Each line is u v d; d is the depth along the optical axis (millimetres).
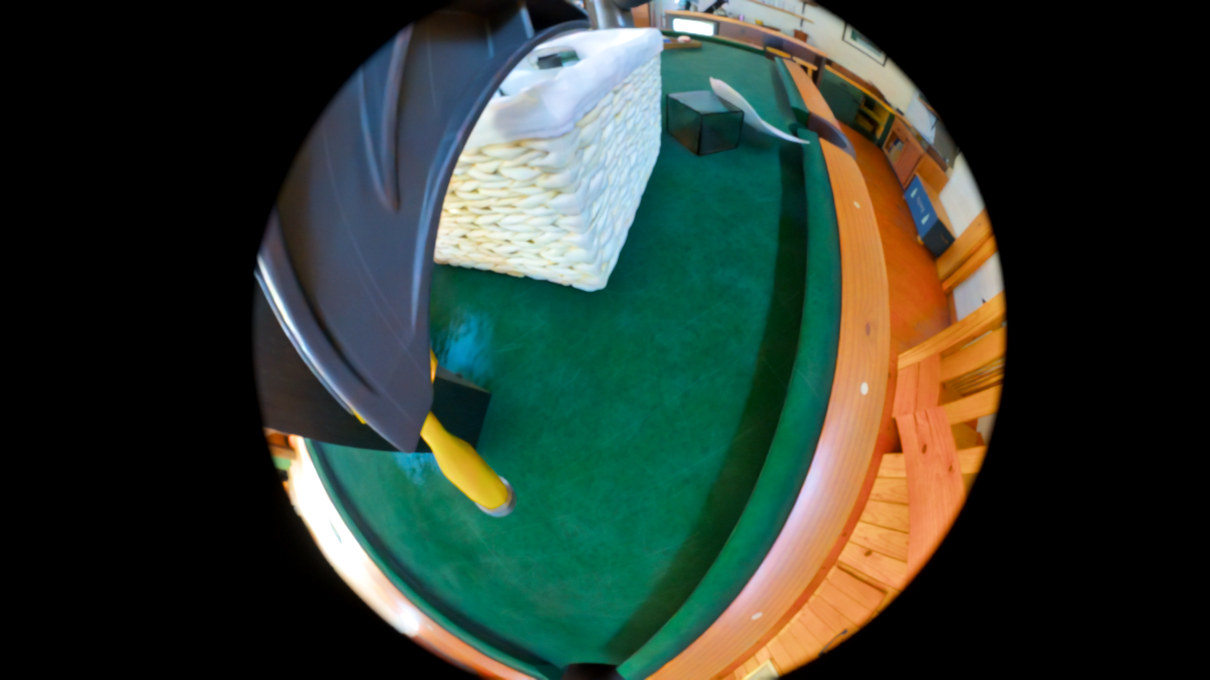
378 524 195
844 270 220
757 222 296
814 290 223
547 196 158
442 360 270
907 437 641
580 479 227
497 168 134
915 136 711
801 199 307
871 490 740
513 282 291
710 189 314
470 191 159
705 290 273
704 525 205
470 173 136
